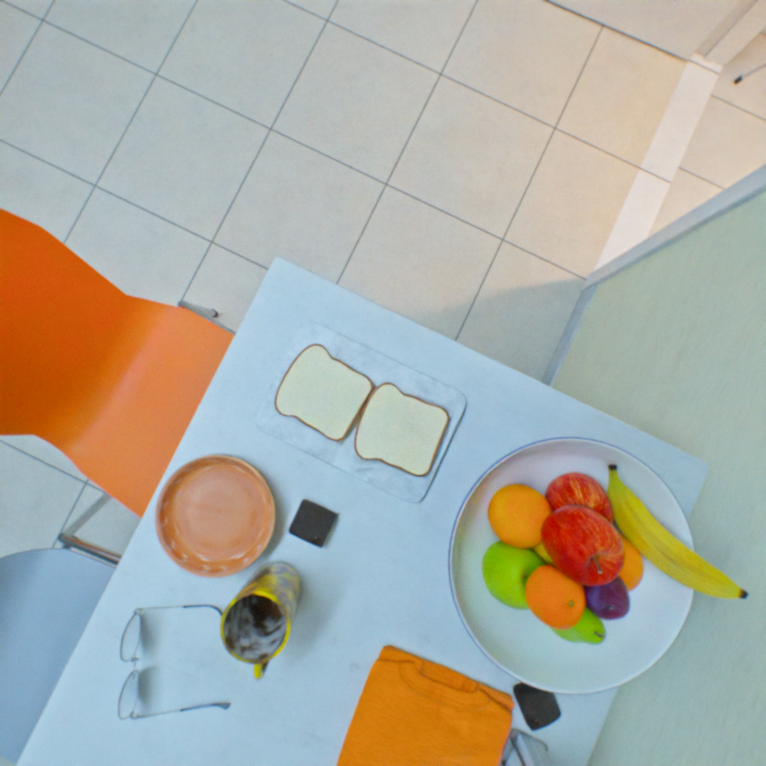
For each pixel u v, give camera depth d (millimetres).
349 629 519
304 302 545
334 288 547
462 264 1301
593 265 1307
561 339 1277
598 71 1350
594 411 542
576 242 1311
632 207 1322
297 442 522
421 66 1342
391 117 1329
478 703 501
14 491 1233
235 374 537
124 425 808
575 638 426
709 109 1348
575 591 404
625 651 451
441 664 518
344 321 544
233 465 518
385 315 546
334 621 519
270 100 1326
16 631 780
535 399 542
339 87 1332
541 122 1336
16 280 610
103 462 799
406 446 511
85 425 799
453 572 440
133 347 810
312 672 515
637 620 465
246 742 508
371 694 497
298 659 515
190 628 516
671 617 442
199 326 817
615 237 1314
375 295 1290
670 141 1338
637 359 841
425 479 522
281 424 523
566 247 1310
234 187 1305
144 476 795
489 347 1285
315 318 544
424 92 1336
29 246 599
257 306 544
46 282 650
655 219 1320
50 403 748
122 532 1230
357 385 515
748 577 444
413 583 524
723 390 593
